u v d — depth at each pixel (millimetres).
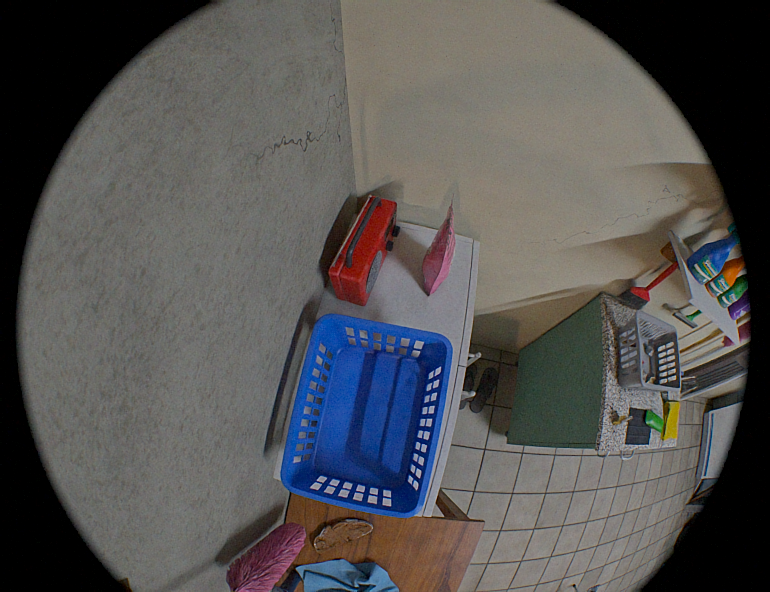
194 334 234
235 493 343
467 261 677
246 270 309
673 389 486
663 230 394
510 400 1452
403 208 718
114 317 126
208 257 231
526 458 1334
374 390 573
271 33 141
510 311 1099
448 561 561
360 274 521
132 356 150
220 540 280
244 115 193
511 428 1281
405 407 561
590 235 564
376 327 483
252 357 371
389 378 581
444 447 537
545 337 1162
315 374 586
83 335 95
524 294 948
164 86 84
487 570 1087
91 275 96
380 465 521
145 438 163
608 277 675
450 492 1290
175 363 208
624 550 943
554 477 1278
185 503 213
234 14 80
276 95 222
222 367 296
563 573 990
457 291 649
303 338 577
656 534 900
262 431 438
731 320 290
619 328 693
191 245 200
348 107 435
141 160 106
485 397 1448
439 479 514
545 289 873
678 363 519
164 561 141
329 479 484
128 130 79
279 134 270
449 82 337
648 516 1016
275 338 439
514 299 1002
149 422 171
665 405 580
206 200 200
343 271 524
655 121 180
